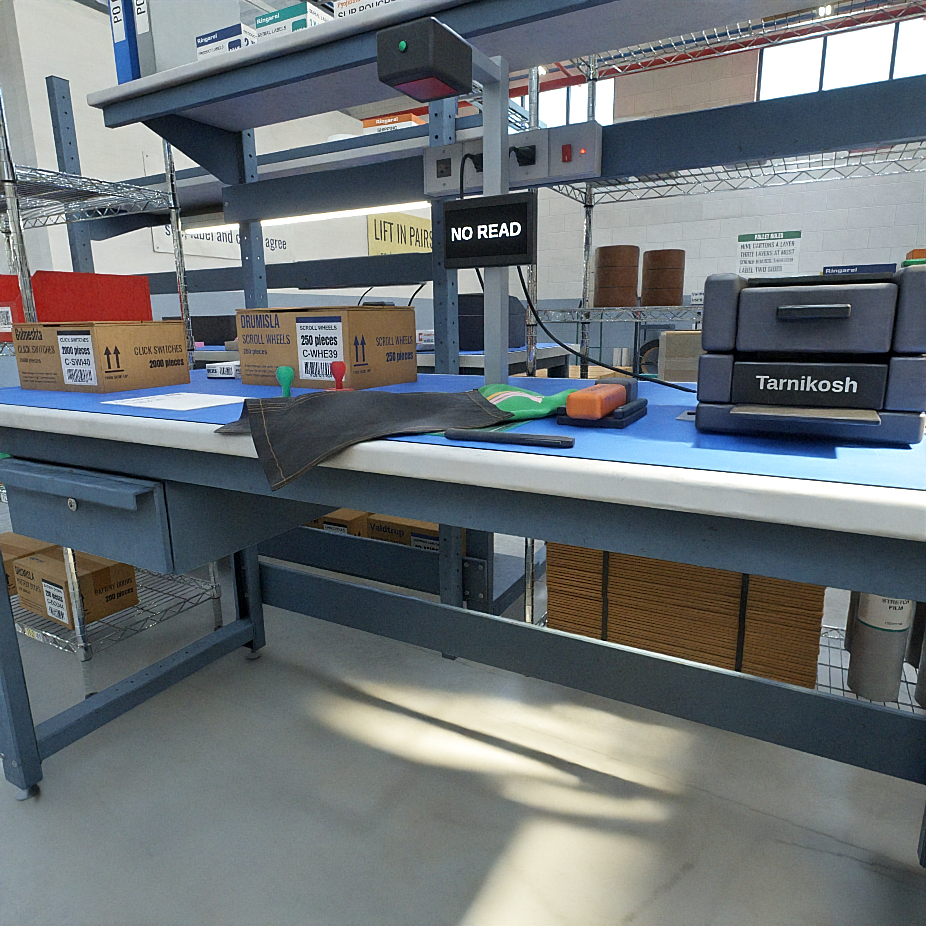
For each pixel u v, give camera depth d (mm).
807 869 1166
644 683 1356
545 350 2059
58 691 1771
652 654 1339
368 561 2082
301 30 1109
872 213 6380
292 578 1821
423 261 1747
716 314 641
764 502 487
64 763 1480
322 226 5439
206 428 786
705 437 659
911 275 559
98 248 3780
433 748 1511
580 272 7915
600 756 1474
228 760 1481
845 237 6527
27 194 1783
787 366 620
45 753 1379
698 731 1557
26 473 1009
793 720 1221
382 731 1576
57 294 1640
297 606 1835
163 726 1609
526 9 939
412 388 1169
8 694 1297
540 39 1114
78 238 2379
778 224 6790
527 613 1766
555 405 785
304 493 774
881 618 1423
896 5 1478
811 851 1205
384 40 735
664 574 1573
